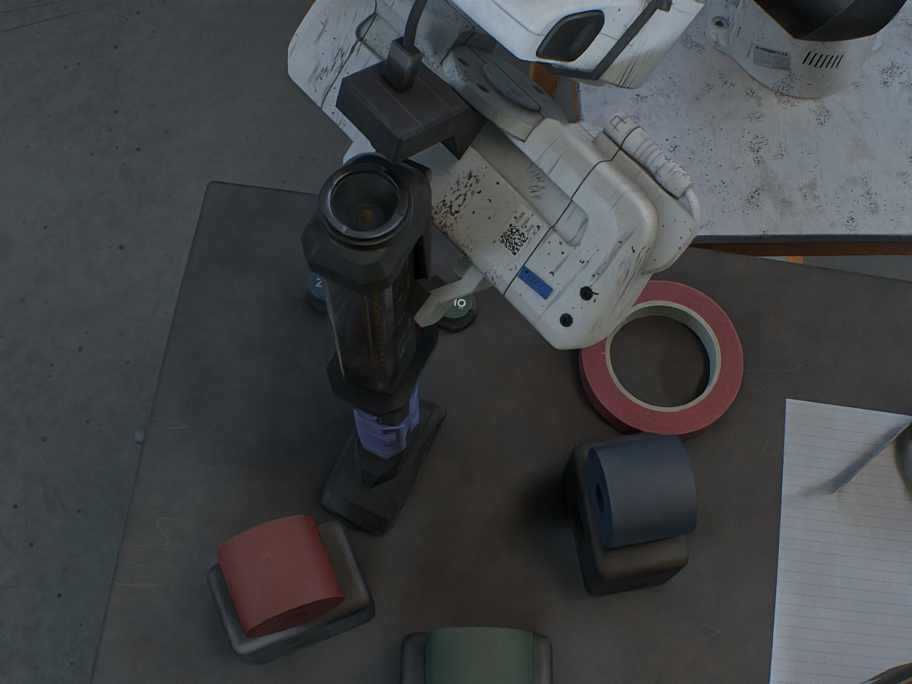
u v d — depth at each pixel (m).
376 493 0.725
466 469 0.762
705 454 0.773
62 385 1.836
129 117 2.032
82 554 1.734
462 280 0.502
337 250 0.440
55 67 2.068
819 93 1.062
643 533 0.637
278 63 2.088
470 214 0.485
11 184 1.971
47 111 2.031
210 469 0.754
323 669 0.709
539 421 0.777
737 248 1.035
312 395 0.776
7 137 2.007
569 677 0.714
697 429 0.759
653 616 0.731
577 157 0.456
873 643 0.728
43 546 1.735
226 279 0.806
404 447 0.698
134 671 0.701
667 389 0.790
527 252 0.474
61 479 1.777
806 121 1.057
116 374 1.848
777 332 0.810
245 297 0.801
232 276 0.807
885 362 0.805
